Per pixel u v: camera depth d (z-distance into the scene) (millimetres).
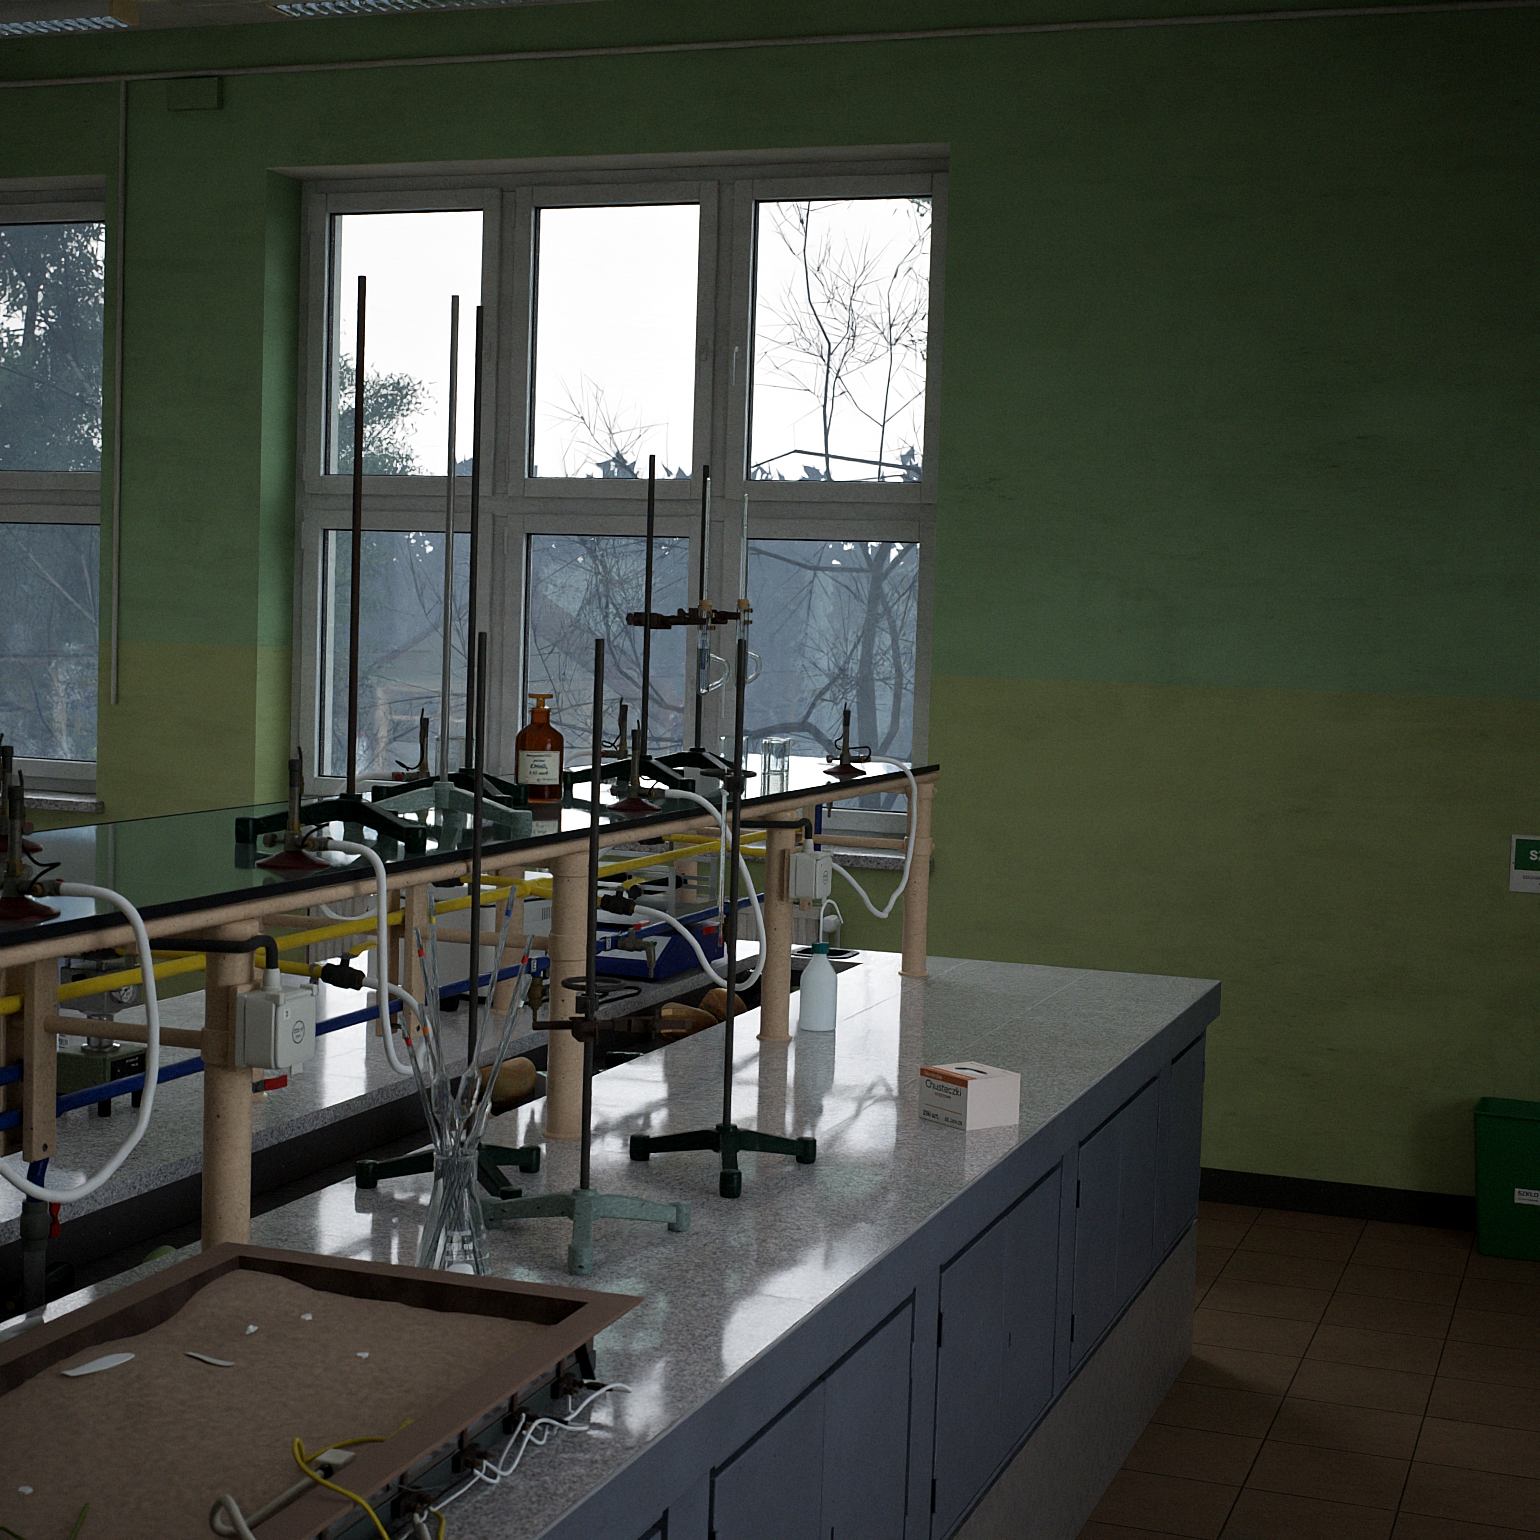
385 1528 2100
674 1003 4958
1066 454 7056
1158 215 6928
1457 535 6685
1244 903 6942
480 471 7940
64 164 8210
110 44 8122
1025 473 7102
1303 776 6865
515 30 7601
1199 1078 5436
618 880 5521
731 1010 3453
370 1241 3035
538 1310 2539
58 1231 2953
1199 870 6982
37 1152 2859
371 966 5001
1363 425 6758
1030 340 7076
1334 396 6782
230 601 8068
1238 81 6830
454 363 3542
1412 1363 5526
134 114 8103
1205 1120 7013
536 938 3673
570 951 3631
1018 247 7075
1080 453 7042
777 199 7563
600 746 3023
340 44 7819
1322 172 6762
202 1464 2100
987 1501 3750
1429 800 6747
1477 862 6711
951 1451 3523
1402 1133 6819
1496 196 6604
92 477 8468
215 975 2750
